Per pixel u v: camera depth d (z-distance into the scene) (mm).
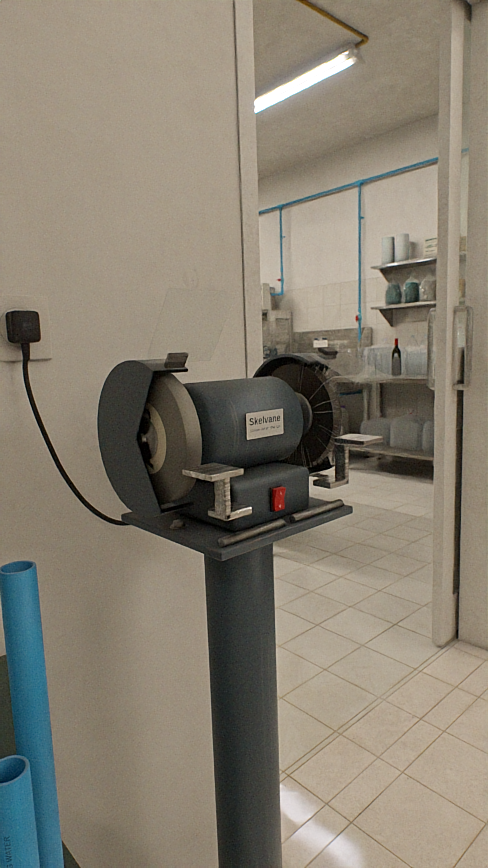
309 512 652
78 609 801
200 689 973
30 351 715
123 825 885
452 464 1833
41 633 529
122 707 866
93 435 795
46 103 712
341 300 5259
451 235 1708
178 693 940
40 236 721
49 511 759
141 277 827
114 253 794
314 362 721
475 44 1660
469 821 1203
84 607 807
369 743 1450
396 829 1189
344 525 3233
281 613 2181
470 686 1675
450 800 1260
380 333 4984
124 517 691
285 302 5794
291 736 1486
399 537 2998
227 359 954
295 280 5658
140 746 895
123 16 774
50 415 749
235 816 712
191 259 886
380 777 1334
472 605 1885
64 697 797
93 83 753
